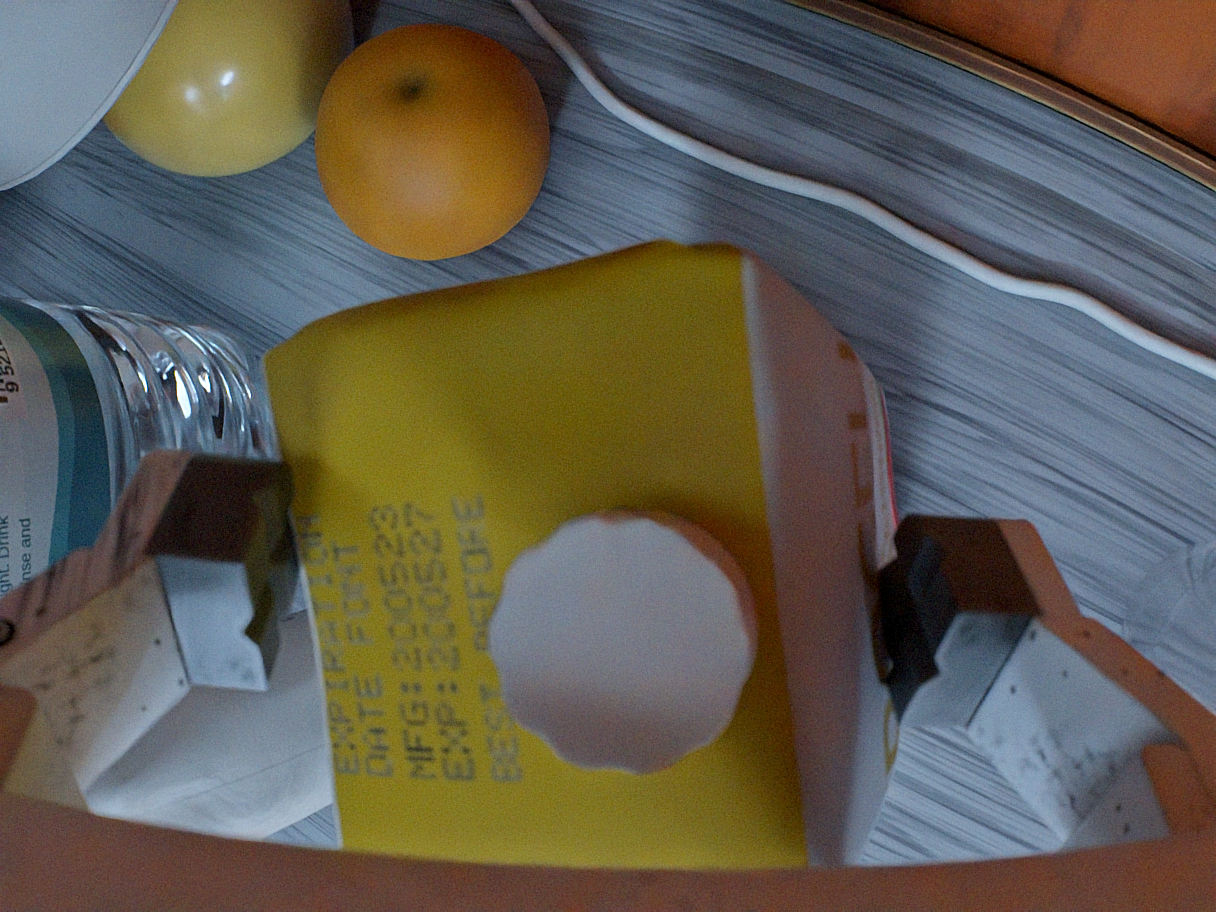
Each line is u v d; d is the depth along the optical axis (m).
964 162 0.247
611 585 0.072
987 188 0.246
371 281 0.309
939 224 0.250
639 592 0.071
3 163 0.192
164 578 0.077
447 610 0.088
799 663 0.080
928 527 0.092
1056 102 0.231
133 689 0.077
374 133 0.232
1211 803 0.064
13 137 0.183
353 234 0.311
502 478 0.085
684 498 0.081
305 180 0.318
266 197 0.324
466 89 0.233
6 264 0.376
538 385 0.083
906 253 0.254
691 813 0.080
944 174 0.249
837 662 0.085
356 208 0.246
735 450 0.079
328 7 0.264
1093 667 0.077
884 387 0.257
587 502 0.083
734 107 0.268
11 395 0.203
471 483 0.086
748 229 0.268
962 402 0.250
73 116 0.189
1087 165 0.236
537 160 0.254
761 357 0.079
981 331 0.248
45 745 0.060
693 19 0.271
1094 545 0.238
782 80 0.263
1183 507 0.230
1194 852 0.052
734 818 0.079
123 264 0.349
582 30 0.283
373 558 0.091
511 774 0.085
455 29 0.243
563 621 0.073
